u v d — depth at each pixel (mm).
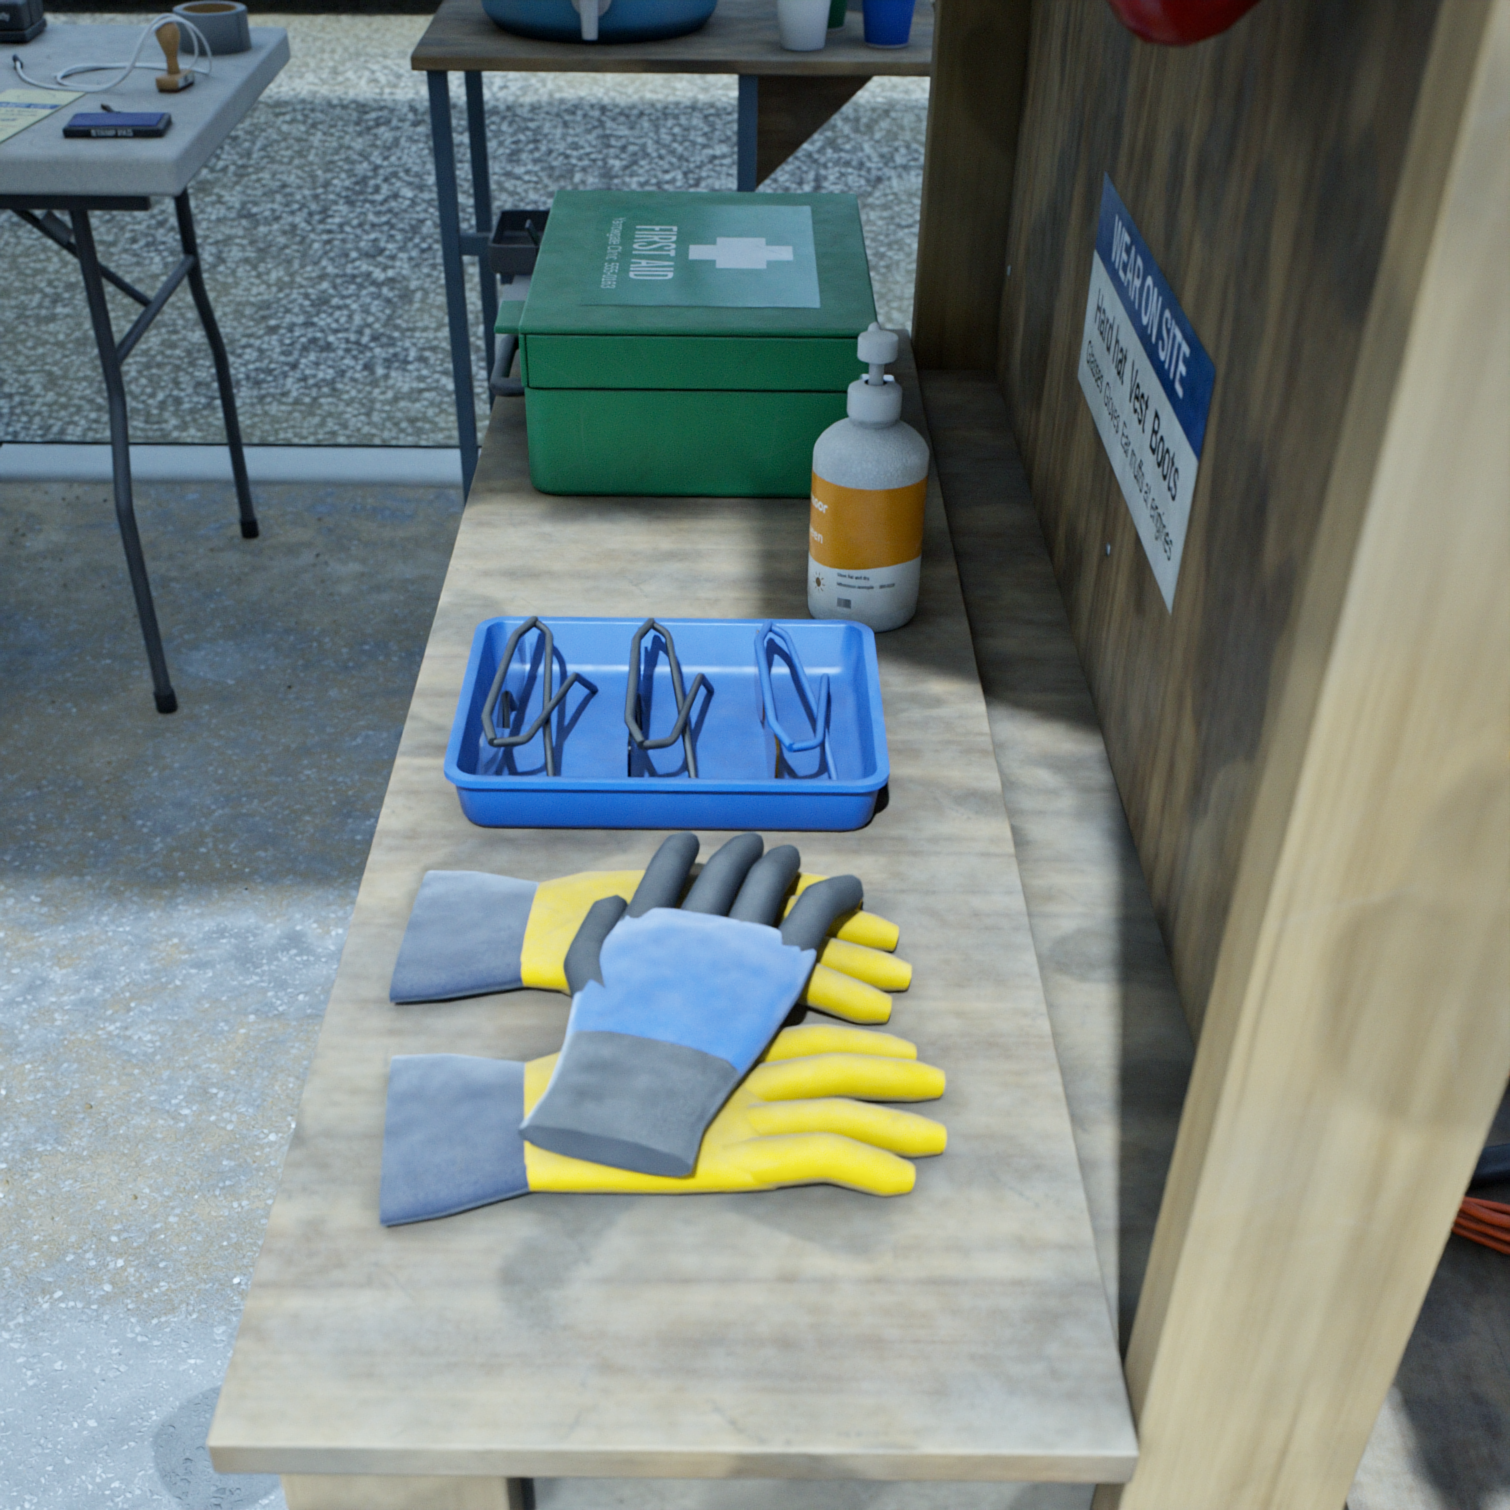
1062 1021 909
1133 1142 842
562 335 1262
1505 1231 1527
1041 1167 801
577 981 817
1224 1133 590
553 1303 737
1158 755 972
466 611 1199
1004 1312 736
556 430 1305
